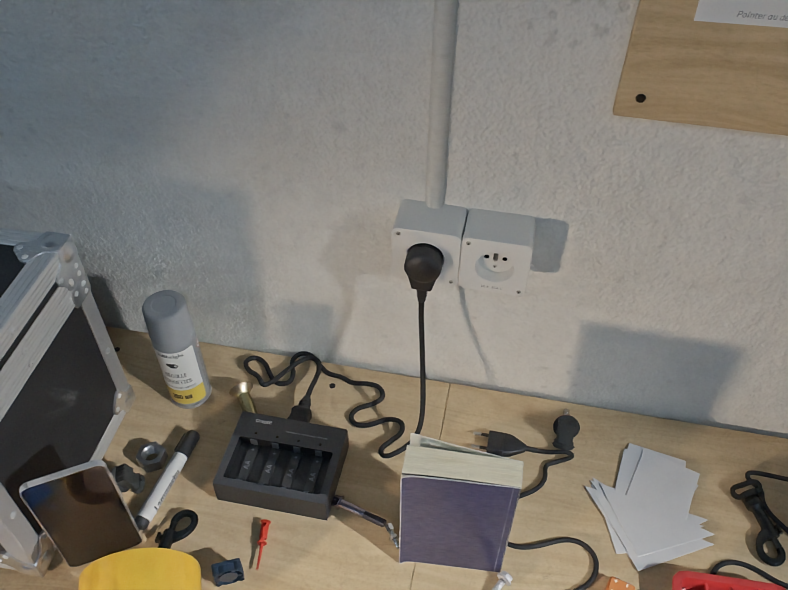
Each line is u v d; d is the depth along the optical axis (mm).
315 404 970
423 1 647
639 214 760
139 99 779
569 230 792
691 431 950
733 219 743
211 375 1000
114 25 723
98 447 889
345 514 865
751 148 685
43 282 734
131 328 1068
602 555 836
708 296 819
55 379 781
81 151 846
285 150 790
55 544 775
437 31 654
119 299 1025
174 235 914
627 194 746
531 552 837
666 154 706
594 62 656
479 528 756
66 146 845
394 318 944
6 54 771
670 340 878
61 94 794
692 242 772
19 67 780
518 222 781
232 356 1022
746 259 774
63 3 716
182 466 895
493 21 647
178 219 893
